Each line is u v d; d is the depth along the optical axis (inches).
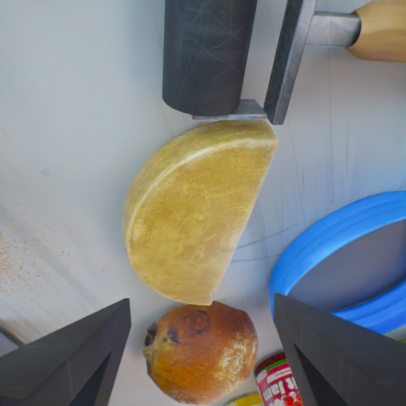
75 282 9.95
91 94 6.64
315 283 12.45
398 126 8.81
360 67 7.51
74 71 6.31
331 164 9.15
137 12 5.93
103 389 3.60
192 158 6.84
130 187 7.93
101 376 3.61
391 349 2.84
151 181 7.13
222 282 11.50
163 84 6.03
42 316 10.61
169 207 7.46
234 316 11.88
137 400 16.00
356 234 9.20
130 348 12.92
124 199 8.42
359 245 11.48
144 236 7.83
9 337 10.92
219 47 5.20
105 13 5.83
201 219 7.82
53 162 7.39
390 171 9.81
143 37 6.20
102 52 6.21
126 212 7.80
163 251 8.22
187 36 5.15
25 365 2.76
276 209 9.80
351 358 2.72
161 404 16.89
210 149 6.80
